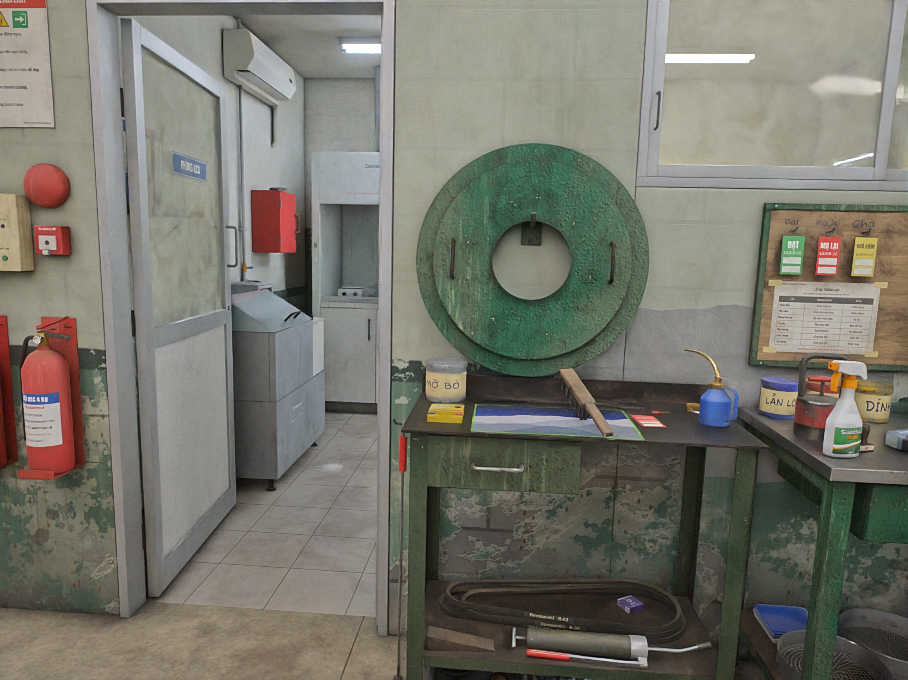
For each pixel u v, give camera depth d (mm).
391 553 2089
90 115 1957
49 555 2191
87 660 1968
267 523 2968
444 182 1901
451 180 1872
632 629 1729
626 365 1938
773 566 1993
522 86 1844
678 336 1913
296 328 3520
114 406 2087
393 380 2003
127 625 2152
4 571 2214
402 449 1750
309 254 5505
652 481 1984
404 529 2073
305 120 5342
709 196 1847
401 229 1932
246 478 3531
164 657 1991
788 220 1824
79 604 2209
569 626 1757
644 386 1906
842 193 1817
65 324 2059
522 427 1591
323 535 2859
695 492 1928
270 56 4038
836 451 1438
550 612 1872
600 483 1998
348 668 1962
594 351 1870
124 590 2183
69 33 1925
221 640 2084
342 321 4852
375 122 4958
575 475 1555
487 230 1855
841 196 1819
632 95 1824
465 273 1868
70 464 2048
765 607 1925
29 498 2165
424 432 1547
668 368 1929
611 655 1652
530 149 1849
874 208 1799
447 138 1882
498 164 1859
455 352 1974
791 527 1970
